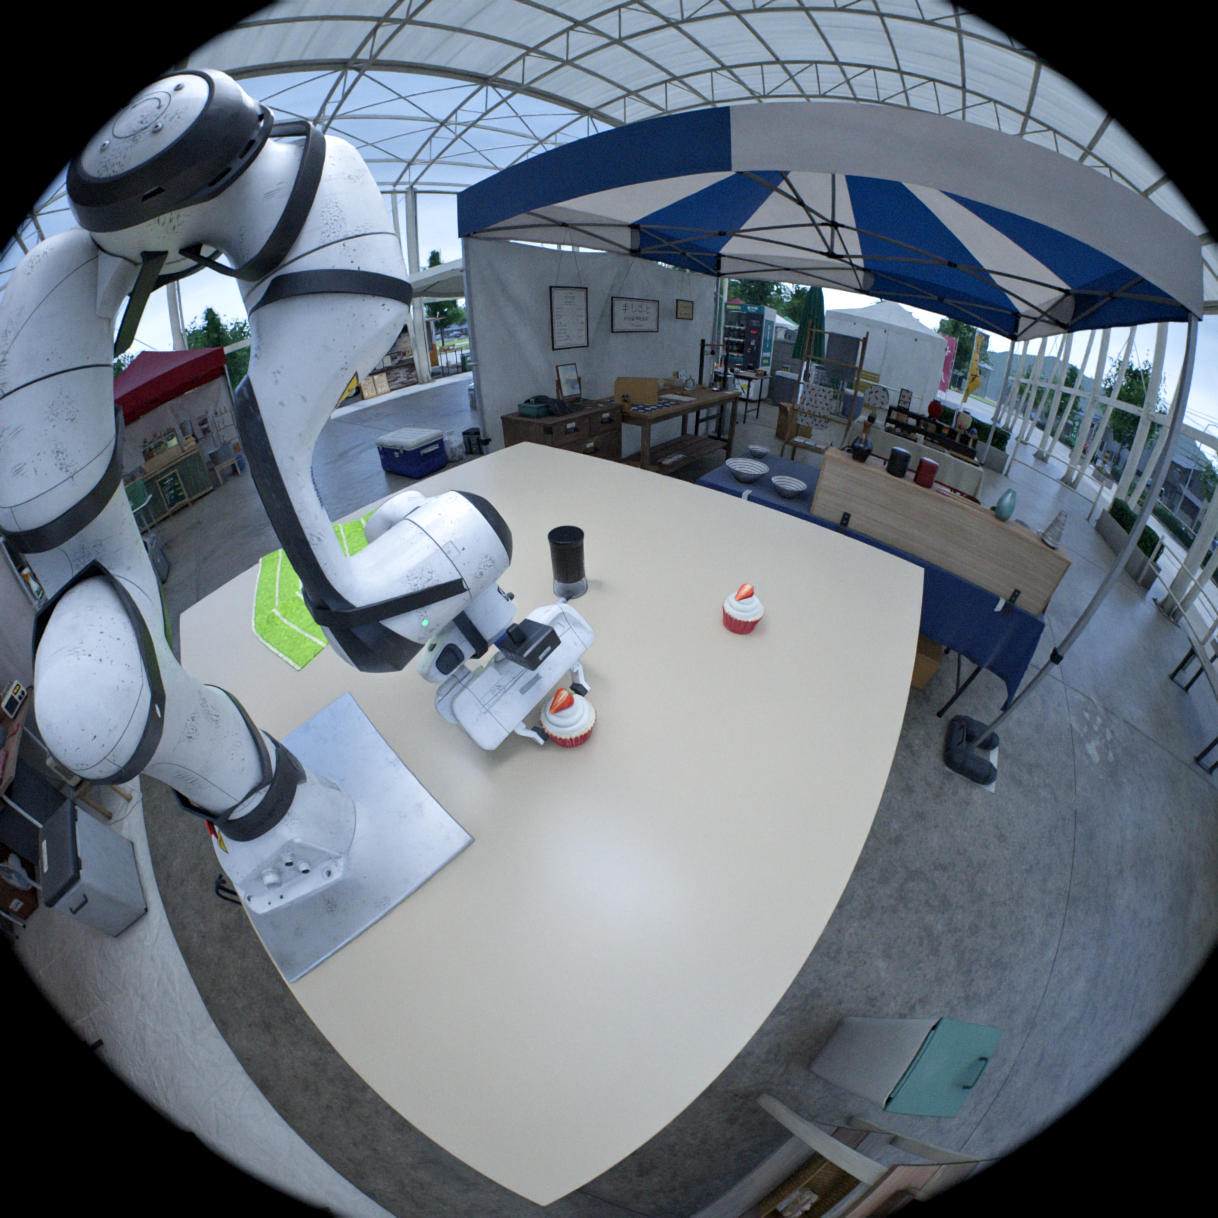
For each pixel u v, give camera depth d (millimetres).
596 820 399
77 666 73
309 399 168
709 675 564
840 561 797
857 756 442
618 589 721
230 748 217
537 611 487
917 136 295
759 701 524
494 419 2281
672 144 703
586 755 466
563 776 443
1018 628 966
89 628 89
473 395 5719
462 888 326
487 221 1285
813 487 1595
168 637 191
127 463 3768
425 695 531
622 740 483
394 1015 194
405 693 532
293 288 122
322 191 94
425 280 3723
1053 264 629
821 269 2567
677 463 3102
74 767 61
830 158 509
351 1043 149
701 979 252
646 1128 110
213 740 197
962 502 993
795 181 1564
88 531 105
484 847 367
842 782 415
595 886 338
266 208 82
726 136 604
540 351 2265
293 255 111
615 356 2839
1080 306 642
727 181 1596
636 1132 106
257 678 528
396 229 6675
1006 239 796
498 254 1656
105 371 74
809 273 2677
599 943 288
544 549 826
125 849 578
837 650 593
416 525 287
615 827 392
